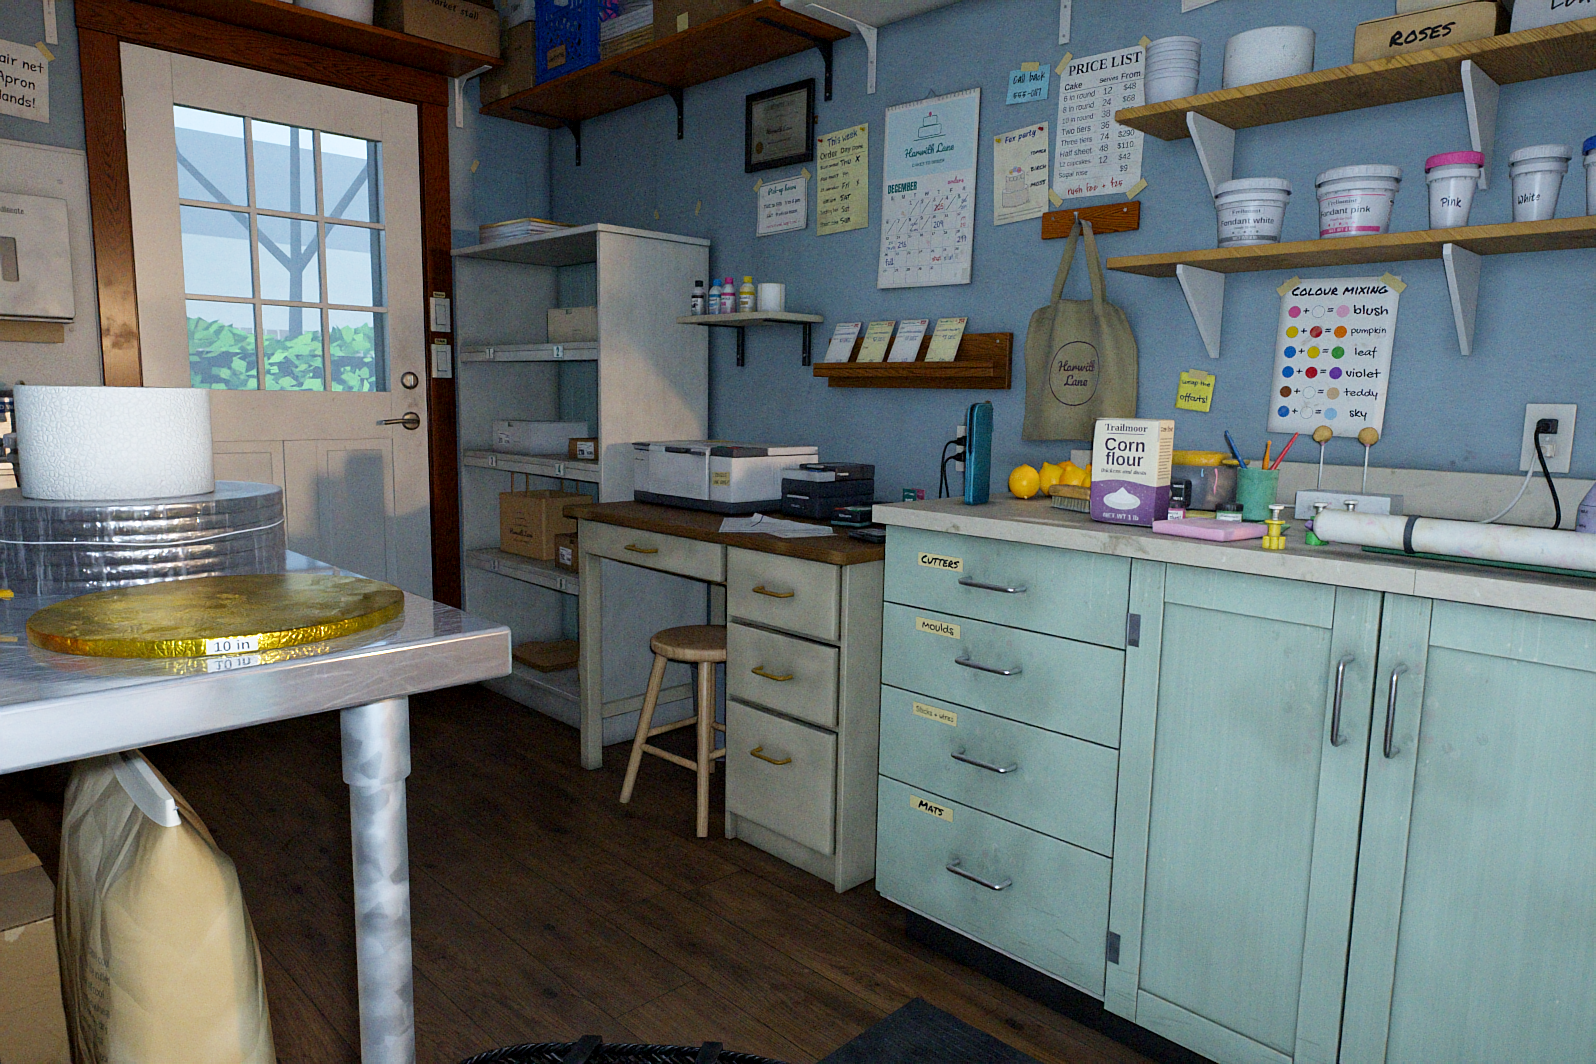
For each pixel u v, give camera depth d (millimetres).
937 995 1870
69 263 2768
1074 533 1603
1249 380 2081
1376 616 1323
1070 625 1652
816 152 2877
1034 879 1742
